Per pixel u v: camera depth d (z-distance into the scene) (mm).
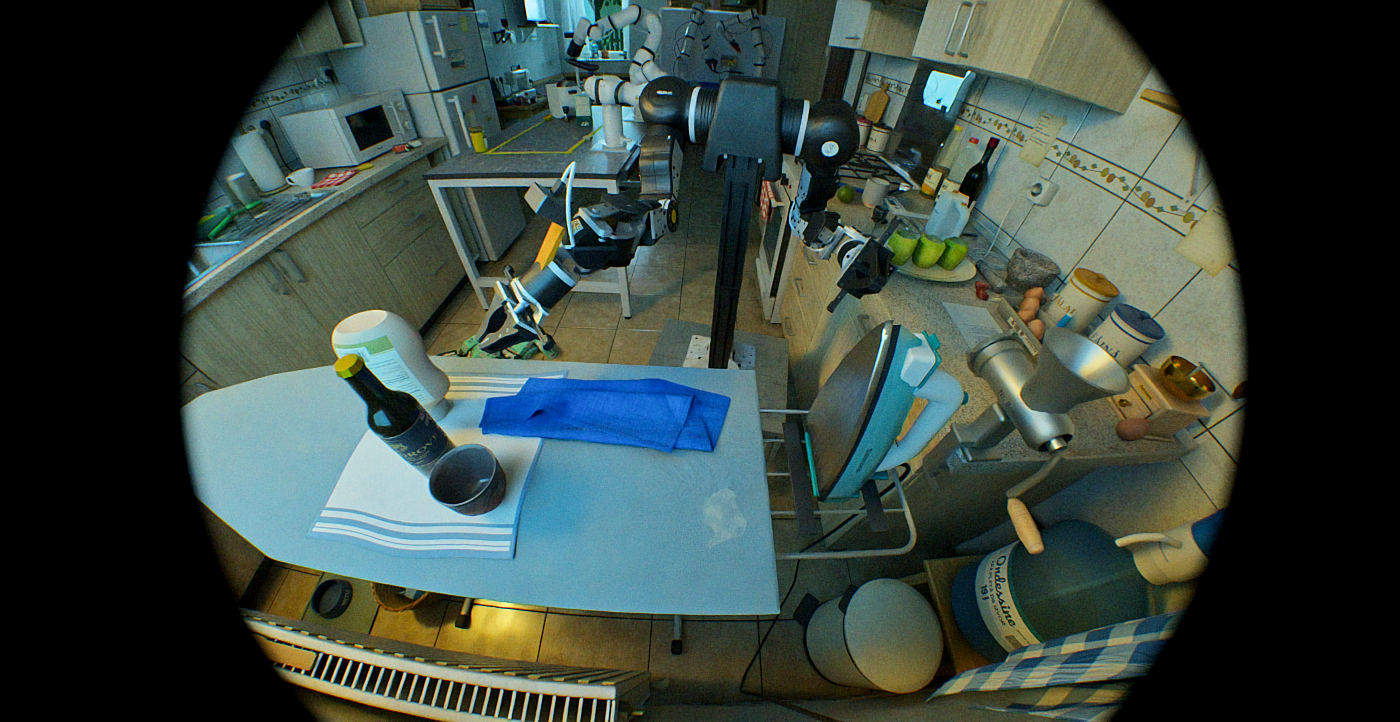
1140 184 622
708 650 962
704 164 631
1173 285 571
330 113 1125
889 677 655
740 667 935
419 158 1480
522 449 448
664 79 573
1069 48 560
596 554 369
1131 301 662
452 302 1988
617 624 992
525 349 1653
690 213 3009
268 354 919
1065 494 803
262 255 848
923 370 311
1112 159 680
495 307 436
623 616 1009
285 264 954
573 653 925
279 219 961
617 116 1536
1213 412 494
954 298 817
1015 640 616
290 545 324
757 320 2043
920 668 663
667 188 609
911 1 1092
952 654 741
